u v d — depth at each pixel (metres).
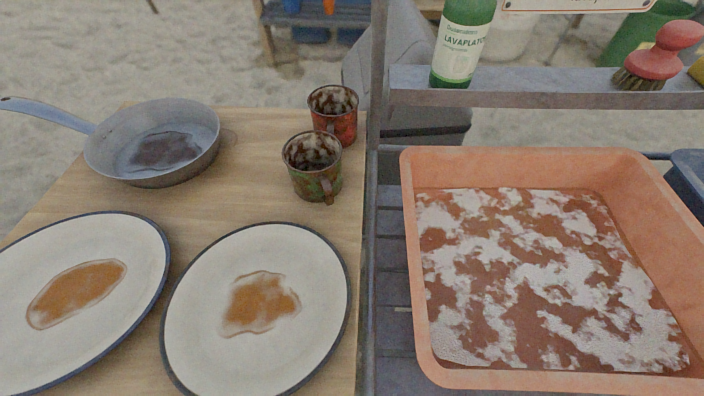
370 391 0.396
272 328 0.367
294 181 0.452
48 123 1.739
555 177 0.612
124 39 2.282
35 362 0.347
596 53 2.315
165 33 2.357
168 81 2.007
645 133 1.800
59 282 0.396
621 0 0.430
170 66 2.107
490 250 0.551
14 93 1.875
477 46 0.412
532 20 2.040
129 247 0.427
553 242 0.564
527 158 0.572
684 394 0.350
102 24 2.389
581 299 0.507
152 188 0.487
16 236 0.439
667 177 0.585
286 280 0.402
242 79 2.046
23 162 1.570
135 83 1.982
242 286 0.397
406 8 0.789
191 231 0.447
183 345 0.346
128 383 0.338
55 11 2.461
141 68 2.080
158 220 0.457
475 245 0.556
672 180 0.576
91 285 0.394
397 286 0.590
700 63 0.488
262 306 0.381
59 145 1.645
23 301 0.384
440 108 0.806
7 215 1.391
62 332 0.364
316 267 0.414
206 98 1.916
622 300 0.507
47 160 1.582
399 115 0.811
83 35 2.285
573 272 0.533
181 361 0.334
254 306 0.381
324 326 0.364
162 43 2.273
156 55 2.178
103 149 0.506
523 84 0.489
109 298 0.386
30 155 1.598
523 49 2.249
